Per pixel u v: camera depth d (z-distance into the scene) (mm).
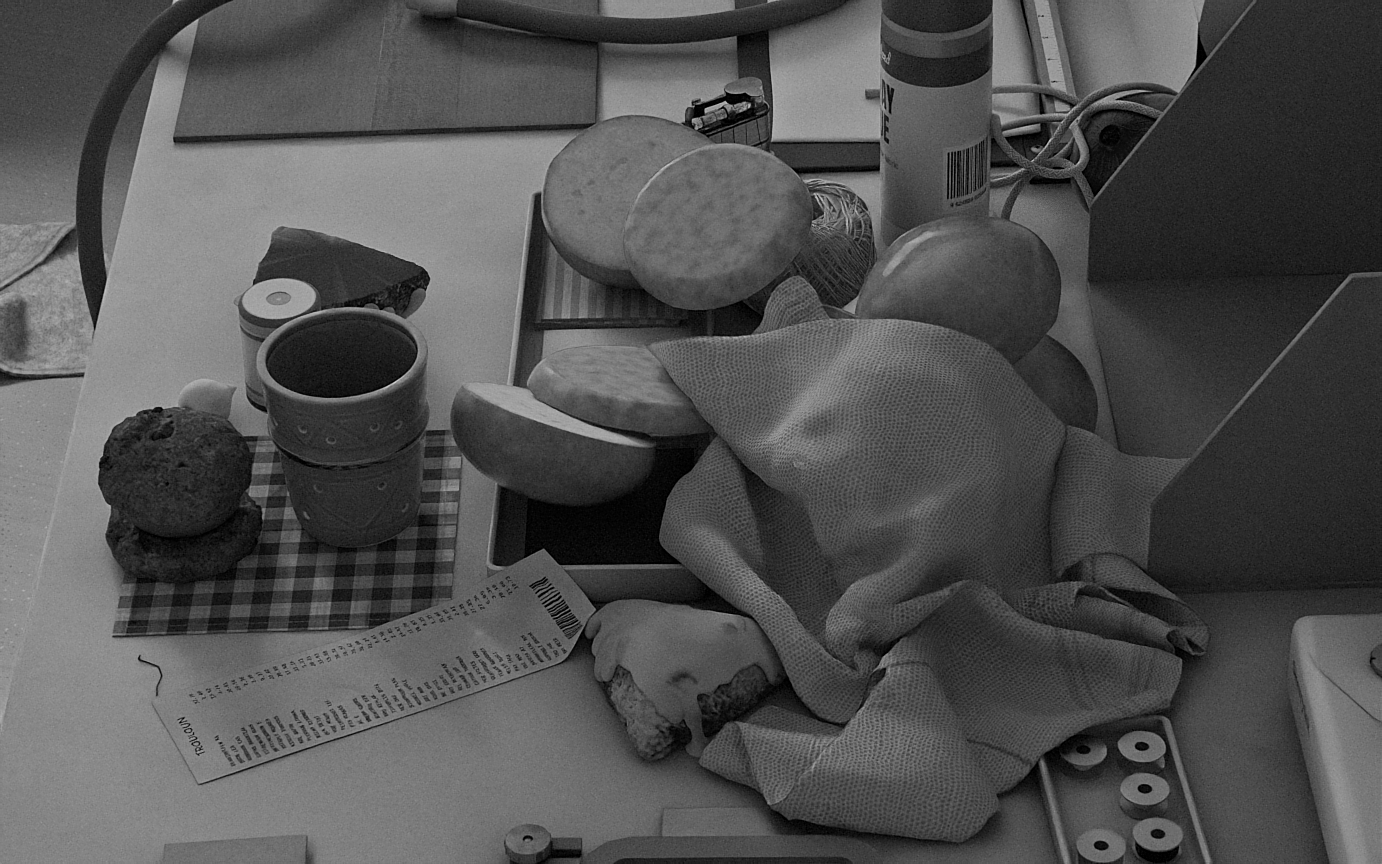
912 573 1481
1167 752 1455
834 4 1999
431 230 1831
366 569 1588
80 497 1643
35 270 3482
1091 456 1581
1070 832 1420
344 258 1745
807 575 1563
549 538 1587
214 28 2017
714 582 1529
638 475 1566
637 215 1724
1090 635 1497
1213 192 1731
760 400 1574
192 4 2001
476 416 1552
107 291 1792
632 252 1713
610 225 1742
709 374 1584
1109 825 1423
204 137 1915
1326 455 1510
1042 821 1432
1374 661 1427
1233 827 1425
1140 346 1712
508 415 1542
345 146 1907
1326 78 1694
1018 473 1556
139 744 1492
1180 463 1612
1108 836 1404
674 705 1463
